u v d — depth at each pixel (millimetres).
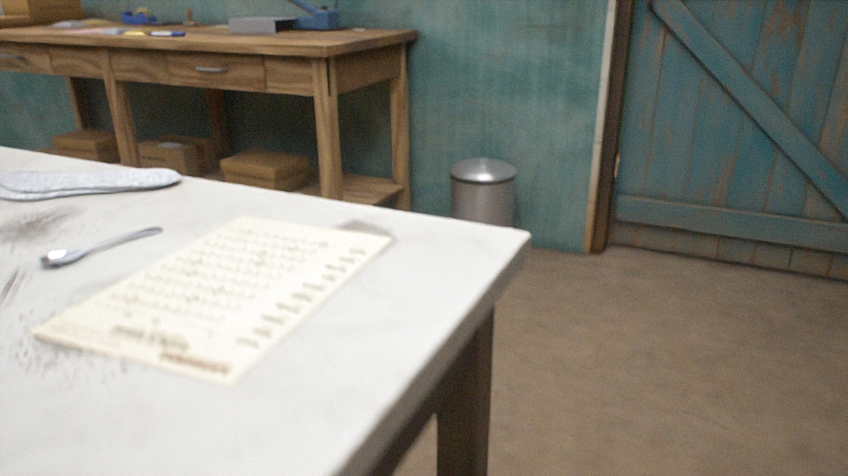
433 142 2584
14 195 836
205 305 564
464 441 770
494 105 2410
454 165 2347
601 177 2380
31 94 3618
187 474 373
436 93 2498
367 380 458
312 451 390
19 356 492
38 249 687
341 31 2407
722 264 2375
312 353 492
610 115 2283
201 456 387
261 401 437
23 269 640
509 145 2442
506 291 2190
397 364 476
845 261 2191
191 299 575
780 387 1668
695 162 2290
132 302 571
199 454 389
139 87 3214
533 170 2436
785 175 2176
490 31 2313
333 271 626
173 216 778
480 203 2264
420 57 2473
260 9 2720
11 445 398
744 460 1420
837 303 2087
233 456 387
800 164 2127
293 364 478
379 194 2513
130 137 2519
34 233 731
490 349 753
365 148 2741
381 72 2299
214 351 494
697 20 2126
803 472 1384
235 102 2970
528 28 2249
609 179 2369
